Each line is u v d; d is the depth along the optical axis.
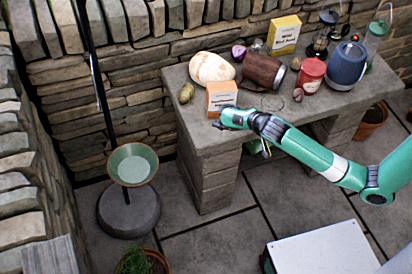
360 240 1.924
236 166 1.970
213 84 1.572
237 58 1.827
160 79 1.932
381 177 1.192
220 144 1.621
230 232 2.227
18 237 1.057
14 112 1.291
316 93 1.783
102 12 1.665
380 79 1.856
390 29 2.322
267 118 1.220
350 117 2.036
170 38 1.754
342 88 1.751
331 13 1.734
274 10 1.886
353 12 2.079
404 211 2.366
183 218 2.256
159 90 1.978
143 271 1.887
